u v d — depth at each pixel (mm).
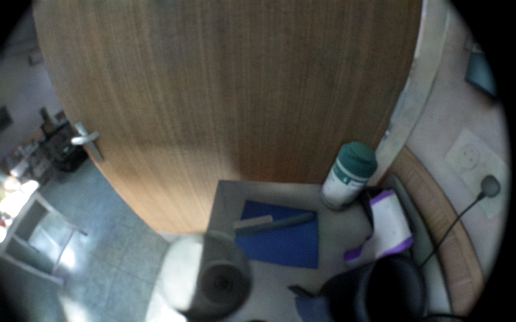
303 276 213
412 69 1282
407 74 203
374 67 221
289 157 428
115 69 236
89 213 1195
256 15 187
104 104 294
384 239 134
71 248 855
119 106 305
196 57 245
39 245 727
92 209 1239
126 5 139
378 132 343
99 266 813
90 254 870
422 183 206
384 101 274
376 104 285
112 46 196
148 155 427
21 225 787
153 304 695
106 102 291
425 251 151
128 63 233
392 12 114
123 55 217
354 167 222
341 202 281
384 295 120
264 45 229
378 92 261
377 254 143
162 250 1008
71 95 250
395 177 290
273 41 222
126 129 357
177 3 161
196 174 484
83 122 321
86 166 1847
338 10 155
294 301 183
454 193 116
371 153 222
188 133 375
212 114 339
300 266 224
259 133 375
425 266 137
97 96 274
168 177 498
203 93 302
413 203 223
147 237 1079
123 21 163
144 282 803
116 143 389
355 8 141
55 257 720
